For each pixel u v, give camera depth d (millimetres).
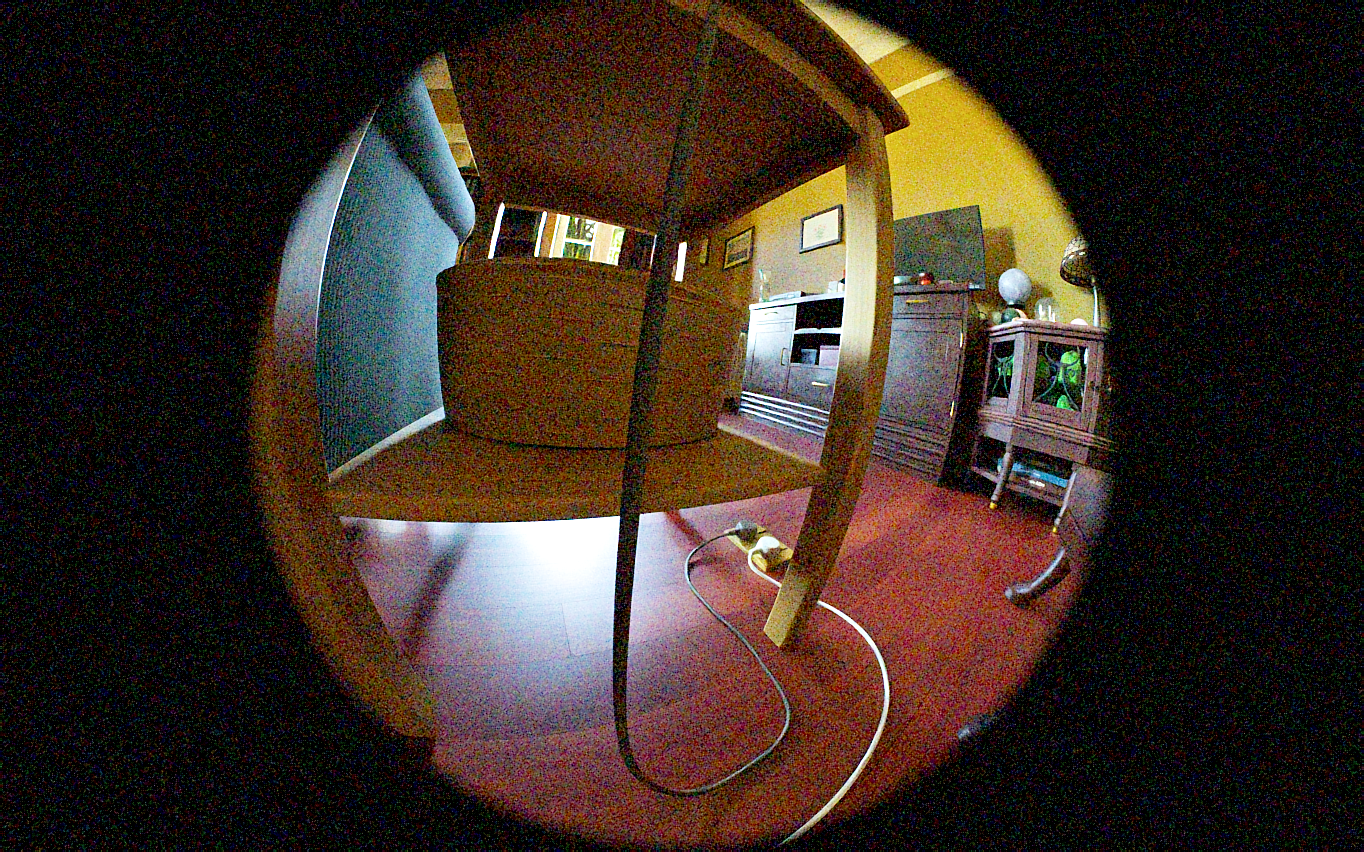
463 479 120
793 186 261
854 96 138
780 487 194
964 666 158
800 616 230
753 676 205
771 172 278
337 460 151
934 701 133
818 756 116
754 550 392
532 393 173
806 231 1809
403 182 168
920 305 850
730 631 265
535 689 161
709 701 178
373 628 79
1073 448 349
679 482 165
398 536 279
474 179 1504
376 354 207
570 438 188
